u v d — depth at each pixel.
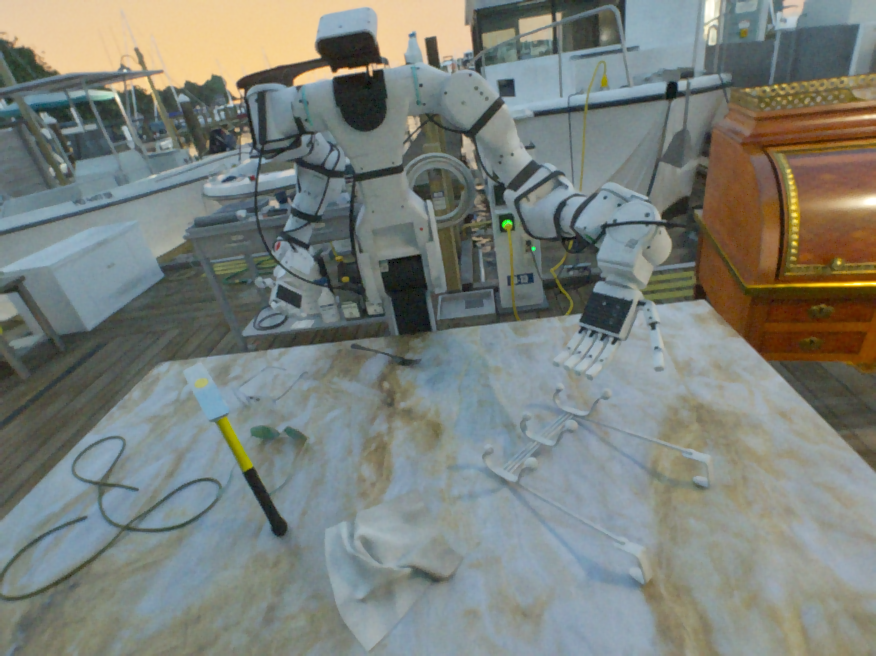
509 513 0.672
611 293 0.723
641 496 0.661
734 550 0.571
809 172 1.143
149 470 0.875
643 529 0.616
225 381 1.119
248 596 0.619
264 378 1.104
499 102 0.941
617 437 0.767
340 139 0.989
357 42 0.873
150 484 0.841
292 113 0.957
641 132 3.052
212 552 0.690
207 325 3.330
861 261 1.103
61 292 3.426
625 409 0.822
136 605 0.630
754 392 0.807
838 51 3.499
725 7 7.159
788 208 1.129
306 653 0.544
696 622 0.508
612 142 3.265
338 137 0.986
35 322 3.576
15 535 0.778
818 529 0.575
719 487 0.653
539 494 0.668
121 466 0.898
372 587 0.584
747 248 1.243
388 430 0.872
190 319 3.478
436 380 0.989
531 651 0.509
